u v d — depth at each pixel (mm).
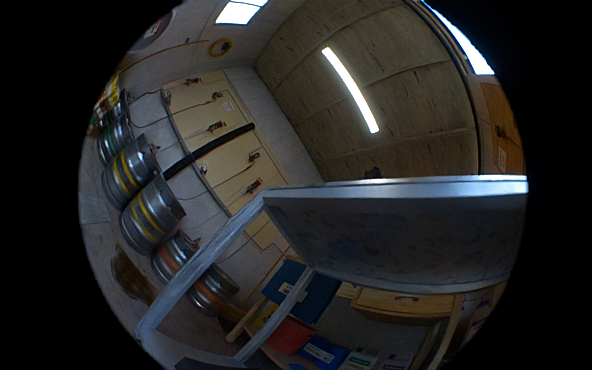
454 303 164
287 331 531
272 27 890
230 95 1388
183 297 563
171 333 158
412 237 241
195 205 1080
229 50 994
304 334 523
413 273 302
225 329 602
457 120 636
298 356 448
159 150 824
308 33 931
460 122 616
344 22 632
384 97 1093
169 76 676
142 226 451
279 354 392
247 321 617
